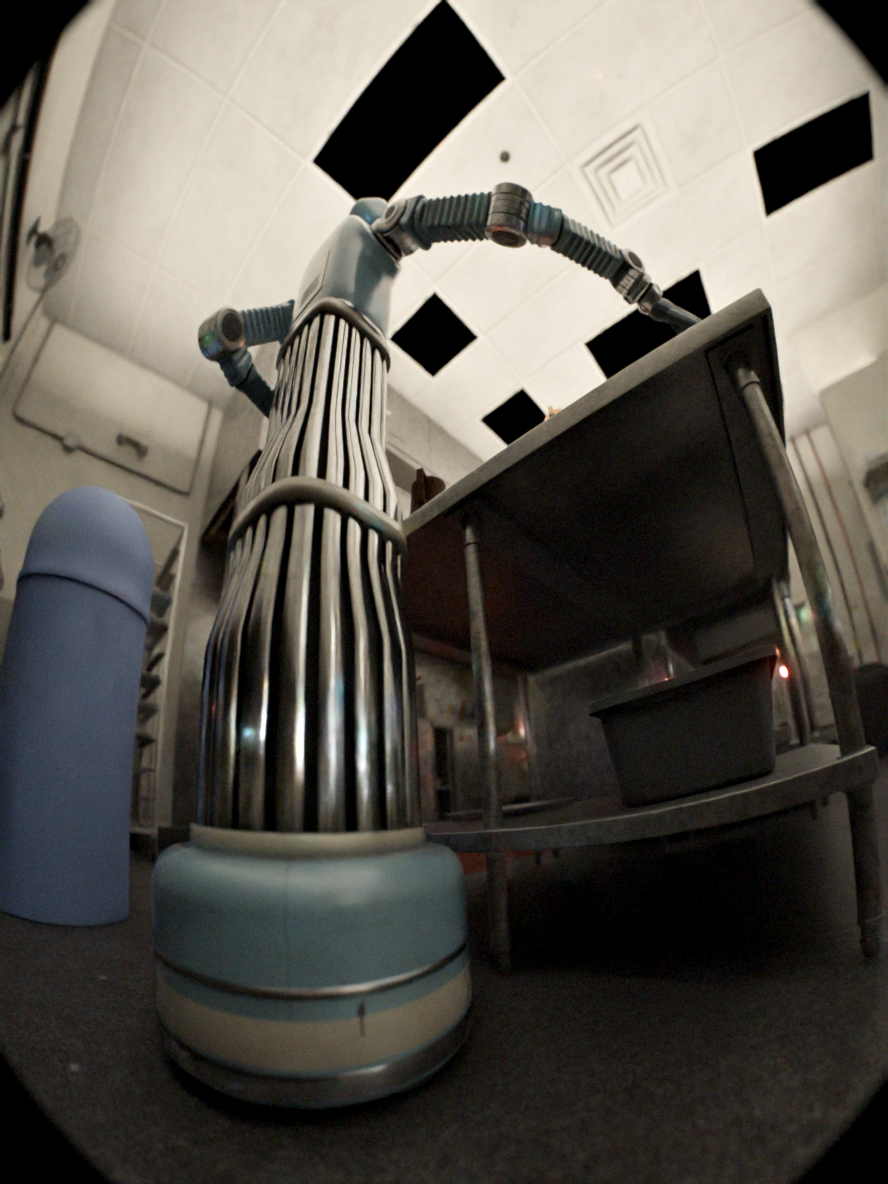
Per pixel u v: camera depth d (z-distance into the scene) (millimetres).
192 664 2975
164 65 1419
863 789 395
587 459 941
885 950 315
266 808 457
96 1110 210
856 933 398
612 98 1890
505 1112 320
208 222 2299
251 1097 286
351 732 530
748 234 2505
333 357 784
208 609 3191
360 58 1691
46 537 893
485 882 1712
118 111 1513
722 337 619
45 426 2336
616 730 797
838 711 448
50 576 866
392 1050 350
